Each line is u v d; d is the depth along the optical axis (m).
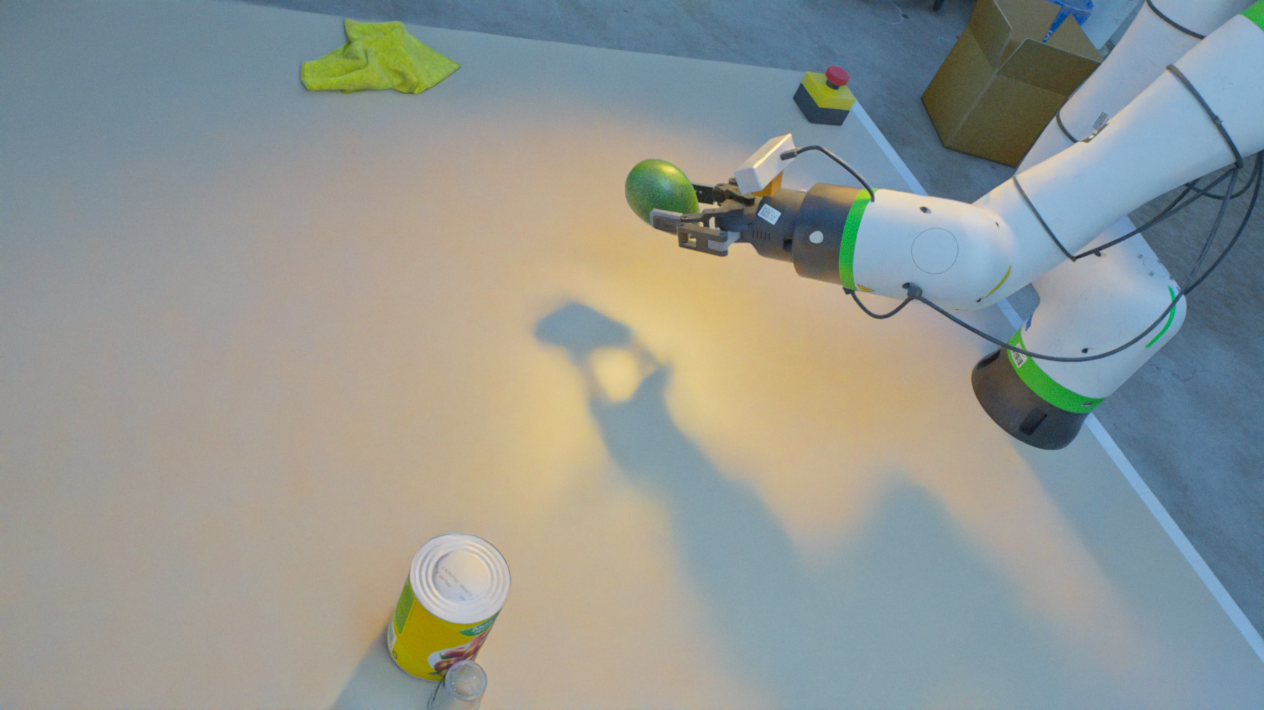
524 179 1.245
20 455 0.780
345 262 1.041
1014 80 3.235
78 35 1.129
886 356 1.267
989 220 0.921
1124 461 1.303
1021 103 3.304
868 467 1.117
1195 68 0.923
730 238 1.012
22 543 0.736
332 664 0.758
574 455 0.978
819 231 0.965
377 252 1.068
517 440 0.965
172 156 1.055
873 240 0.937
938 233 0.910
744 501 1.017
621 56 1.539
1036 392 1.213
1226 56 0.904
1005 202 1.009
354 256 1.052
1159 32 1.081
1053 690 0.995
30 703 0.669
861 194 0.963
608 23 3.157
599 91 1.447
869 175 1.567
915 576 1.032
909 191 1.578
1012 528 1.134
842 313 1.295
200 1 1.252
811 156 1.541
